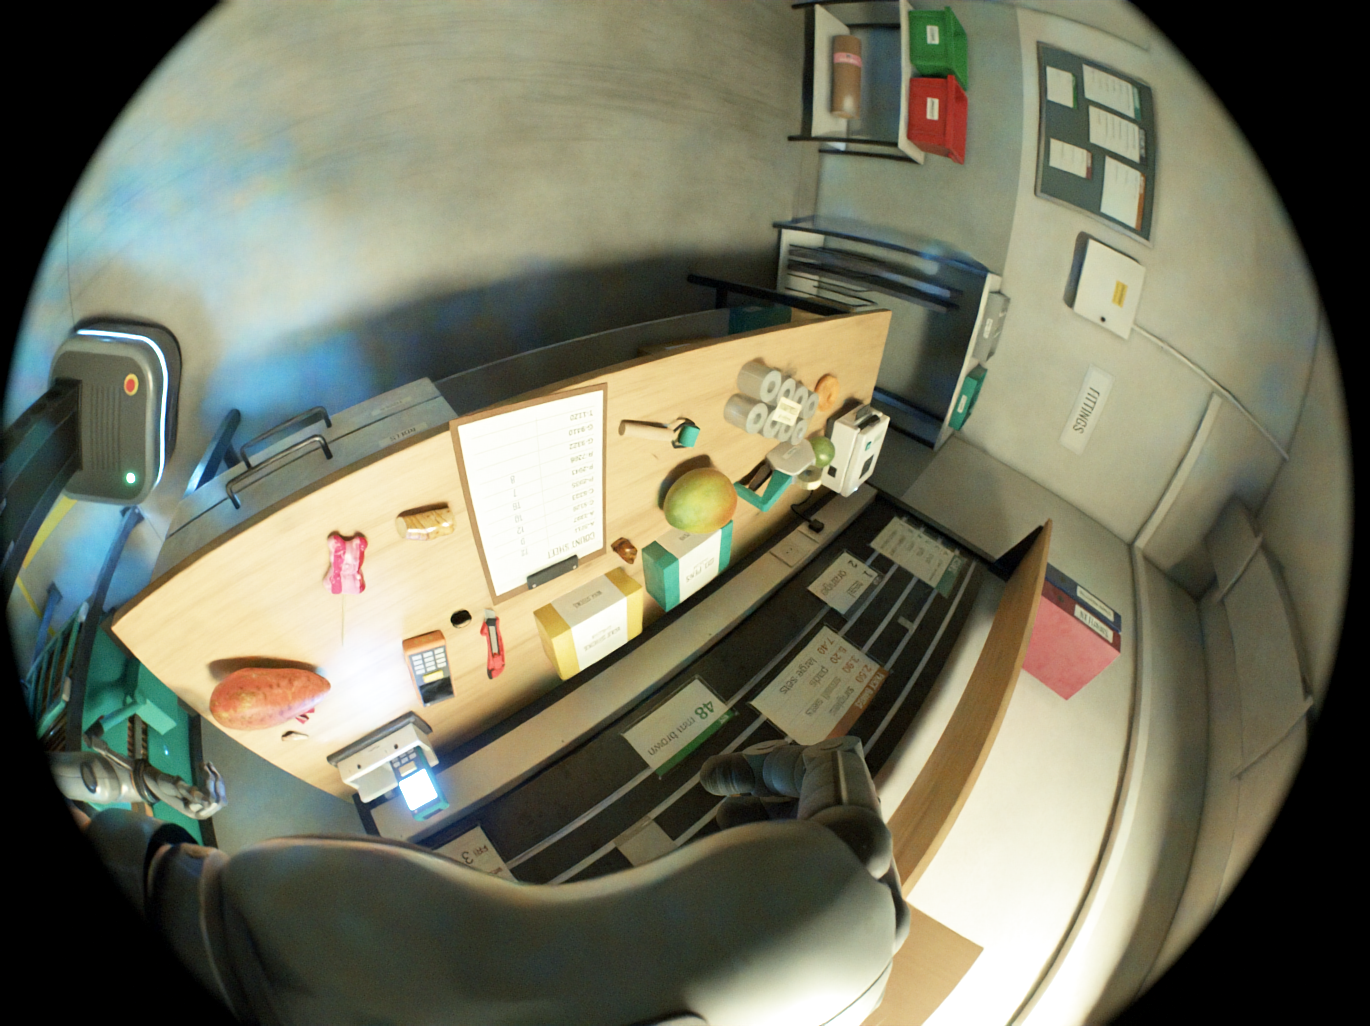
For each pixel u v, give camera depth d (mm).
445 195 855
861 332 1038
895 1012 176
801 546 1170
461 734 718
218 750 513
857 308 2054
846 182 1687
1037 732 706
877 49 1041
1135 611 938
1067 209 916
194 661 255
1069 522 1377
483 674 683
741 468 943
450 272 1006
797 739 756
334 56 331
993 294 1196
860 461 1129
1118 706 676
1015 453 1677
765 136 1418
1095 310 996
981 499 1492
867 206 1686
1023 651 609
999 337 1479
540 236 1133
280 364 761
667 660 883
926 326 1794
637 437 636
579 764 710
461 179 855
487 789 623
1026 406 1537
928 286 1411
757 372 733
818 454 1063
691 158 1289
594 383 554
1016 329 1420
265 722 296
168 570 225
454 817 579
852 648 929
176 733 372
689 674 885
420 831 526
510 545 585
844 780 69
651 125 1103
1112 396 1134
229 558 281
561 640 671
